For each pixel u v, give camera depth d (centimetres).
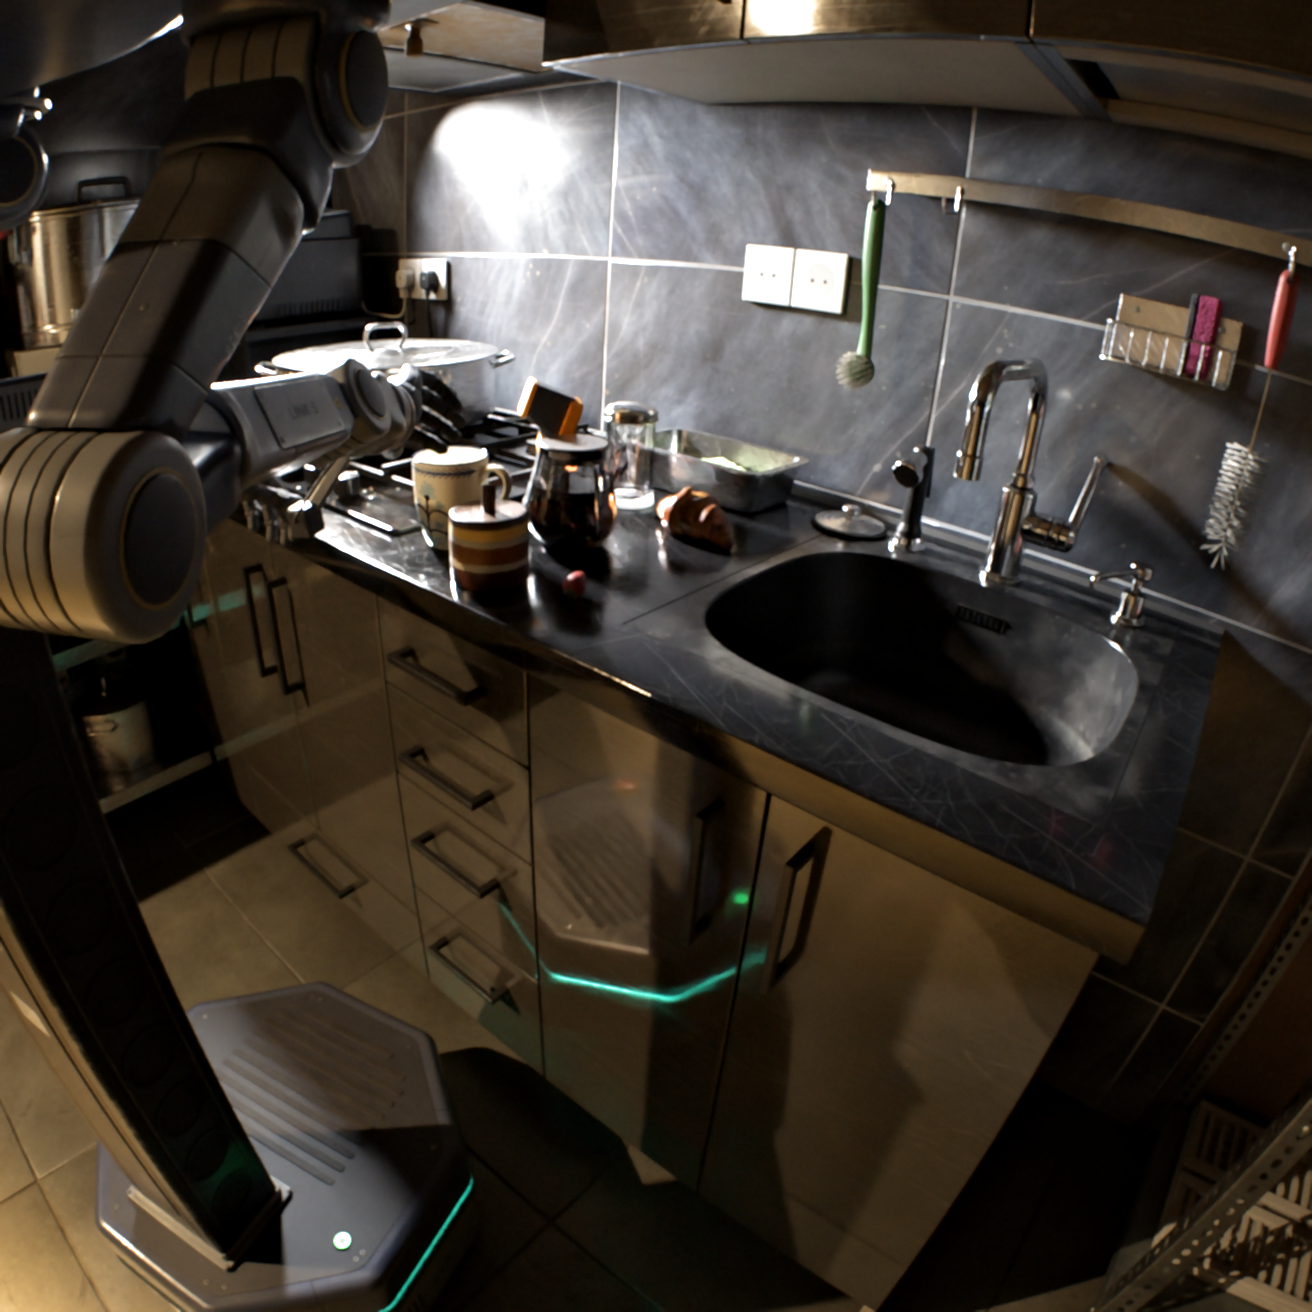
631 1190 113.9
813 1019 76.0
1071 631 91.1
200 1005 107.2
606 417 107.9
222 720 158.8
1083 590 99.2
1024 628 95.5
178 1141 66.8
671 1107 99.0
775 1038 80.6
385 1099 98.3
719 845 75.5
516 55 104.2
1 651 44.2
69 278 122.9
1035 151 84.4
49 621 29.1
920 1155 73.3
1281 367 76.3
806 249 108.6
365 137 41.2
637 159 119.3
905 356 105.9
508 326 150.3
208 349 33.6
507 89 129.0
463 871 110.0
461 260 151.8
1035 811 57.8
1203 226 73.5
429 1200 87.3
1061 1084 130.0
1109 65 61.0
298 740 133.1
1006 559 97.2
